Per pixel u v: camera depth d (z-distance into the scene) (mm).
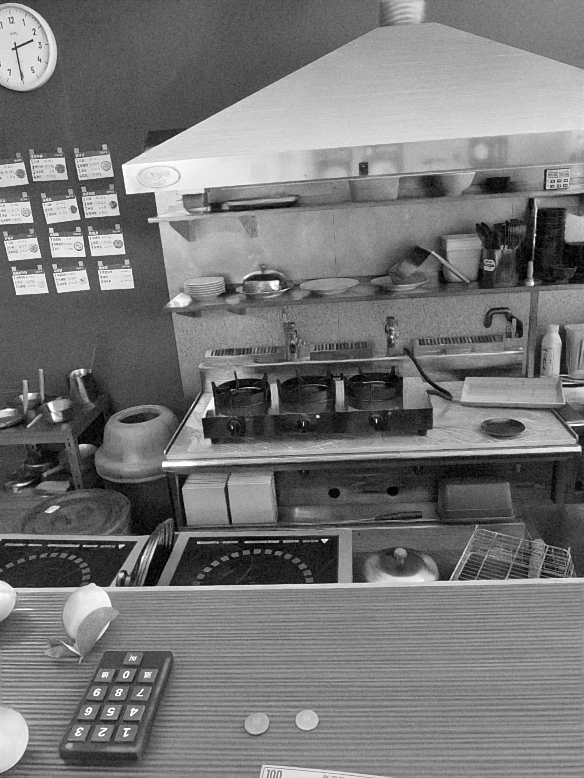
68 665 747
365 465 2000
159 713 670
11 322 2635
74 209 2440
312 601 829
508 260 2123
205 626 797
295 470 2216
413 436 2041
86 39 2215
